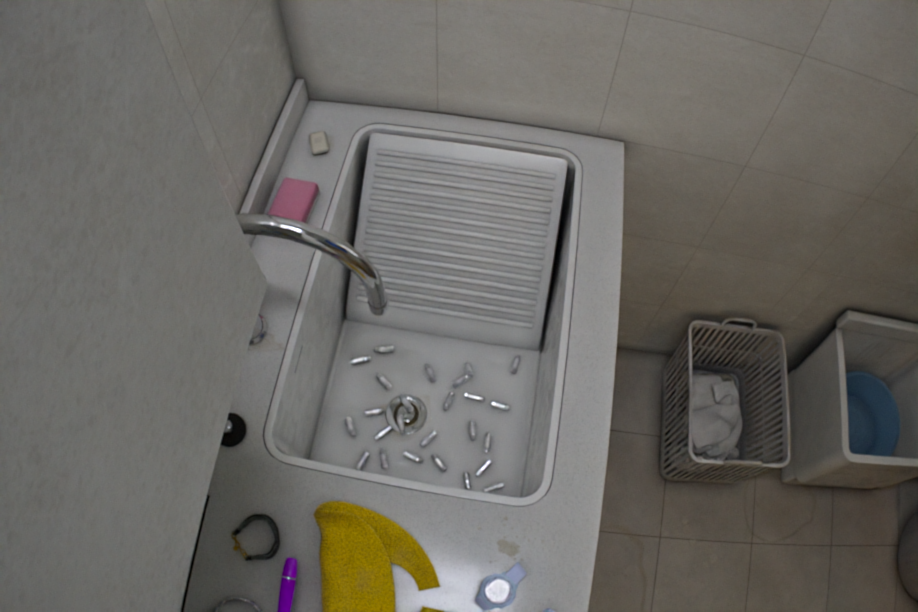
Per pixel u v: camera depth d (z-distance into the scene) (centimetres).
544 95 108.7
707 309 163.6
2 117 10.9
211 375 25.0
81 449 15.9
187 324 22.2
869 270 131.9
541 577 80.9
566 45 97.5
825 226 122.3
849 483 157.7
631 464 177.0
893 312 145.1
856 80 86.9
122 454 18.3
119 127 15.7
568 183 117.1
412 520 84.6
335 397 116.1
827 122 97.2
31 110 11.8
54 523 14.5
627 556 164.8
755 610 155.3
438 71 108.0
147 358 19.5
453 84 110.3
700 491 172.7
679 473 164.6
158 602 21.1
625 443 179.9
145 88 16.6
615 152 113.6
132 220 17.4
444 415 114.7
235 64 87.8
